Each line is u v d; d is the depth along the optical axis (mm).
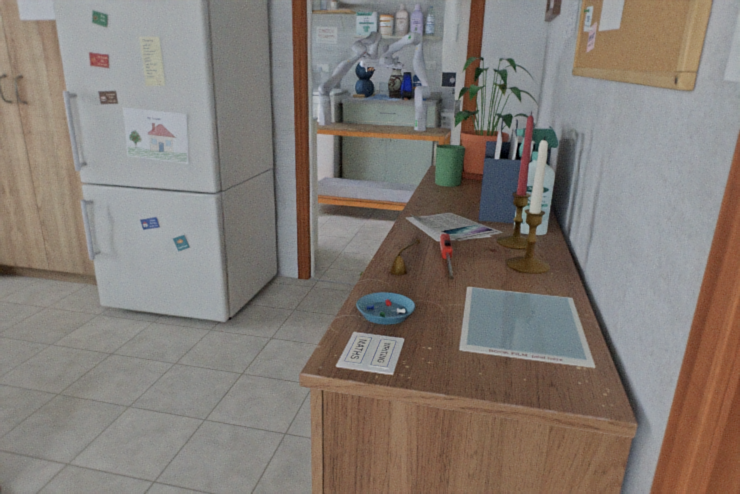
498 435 695
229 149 2385
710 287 481
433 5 4861
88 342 2385
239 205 2536
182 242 2413
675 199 628
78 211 2793
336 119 4757
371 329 845
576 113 1406
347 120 4810
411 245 1166
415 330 845
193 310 2524
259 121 2668
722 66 534
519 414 667
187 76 2161
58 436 1795
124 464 1679
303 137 2852
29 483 1596
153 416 1906
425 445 725
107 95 2263
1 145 2768
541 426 677
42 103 2635
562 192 1520
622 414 653
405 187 4353
